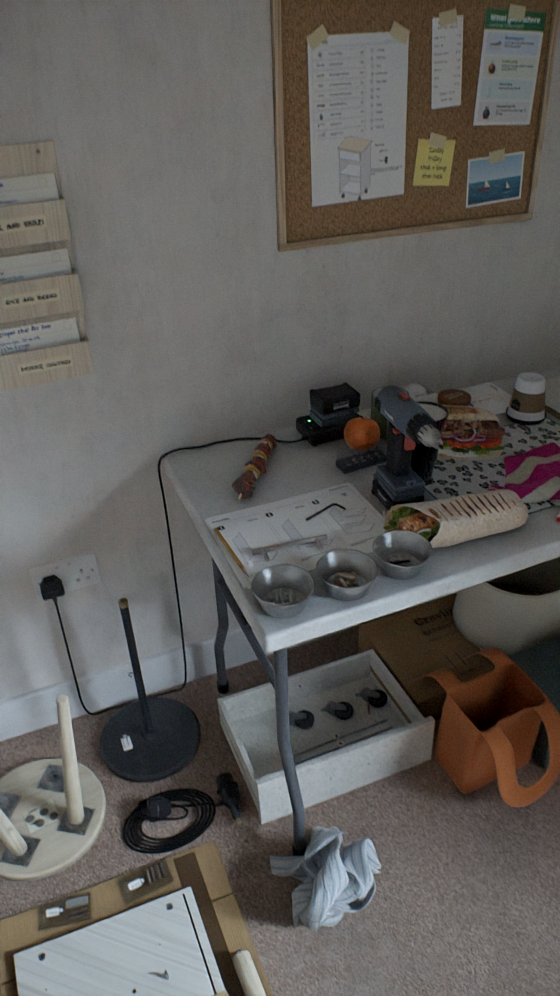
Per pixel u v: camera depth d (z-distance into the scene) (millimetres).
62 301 1273
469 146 1459
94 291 1323
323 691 1869
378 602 1114
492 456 1452
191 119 1236
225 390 1537
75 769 1438
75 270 1273
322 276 1490
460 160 1467
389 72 1317
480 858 1480
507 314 1733
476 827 1540
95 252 1288
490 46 1365
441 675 1606
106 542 1614
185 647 1859
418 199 1476
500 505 1217
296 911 1325
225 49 1198
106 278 1319
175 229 1323
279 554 1216
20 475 1450
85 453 1483
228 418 1575
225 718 1702
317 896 1295
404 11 1270
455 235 1564
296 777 1402
